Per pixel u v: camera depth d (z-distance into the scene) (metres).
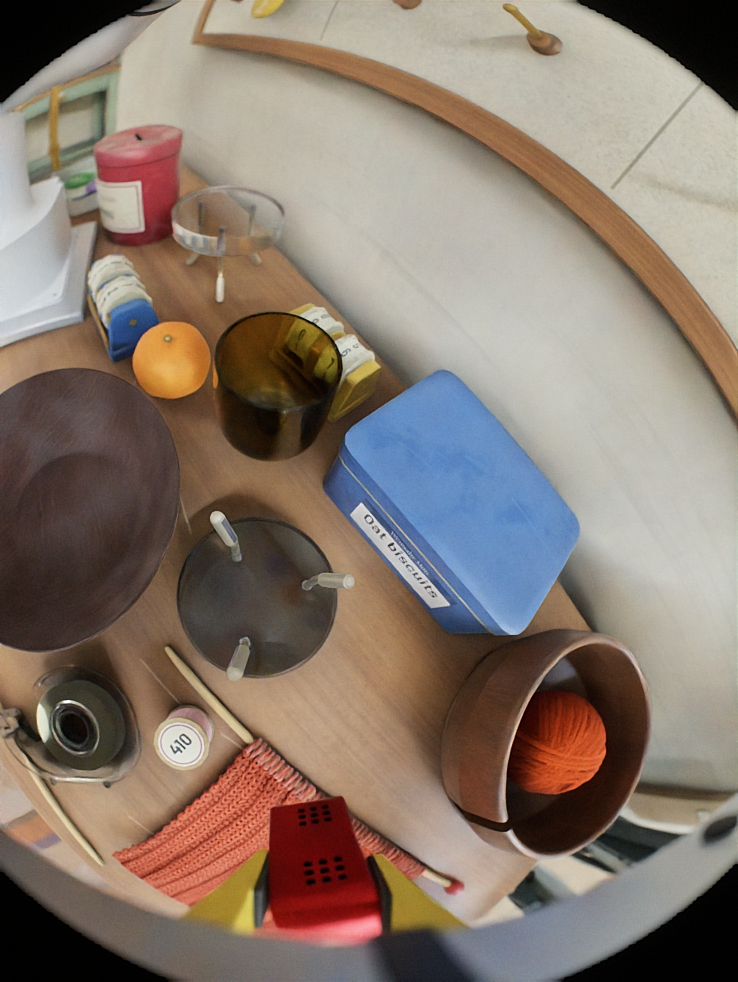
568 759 0.163
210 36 0.180
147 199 0.256
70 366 0.238
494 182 0.184
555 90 0.104
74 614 0.169
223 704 0.198
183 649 0.202
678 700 0.268
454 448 0.231
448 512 0.212
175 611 0.209
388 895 0.050
